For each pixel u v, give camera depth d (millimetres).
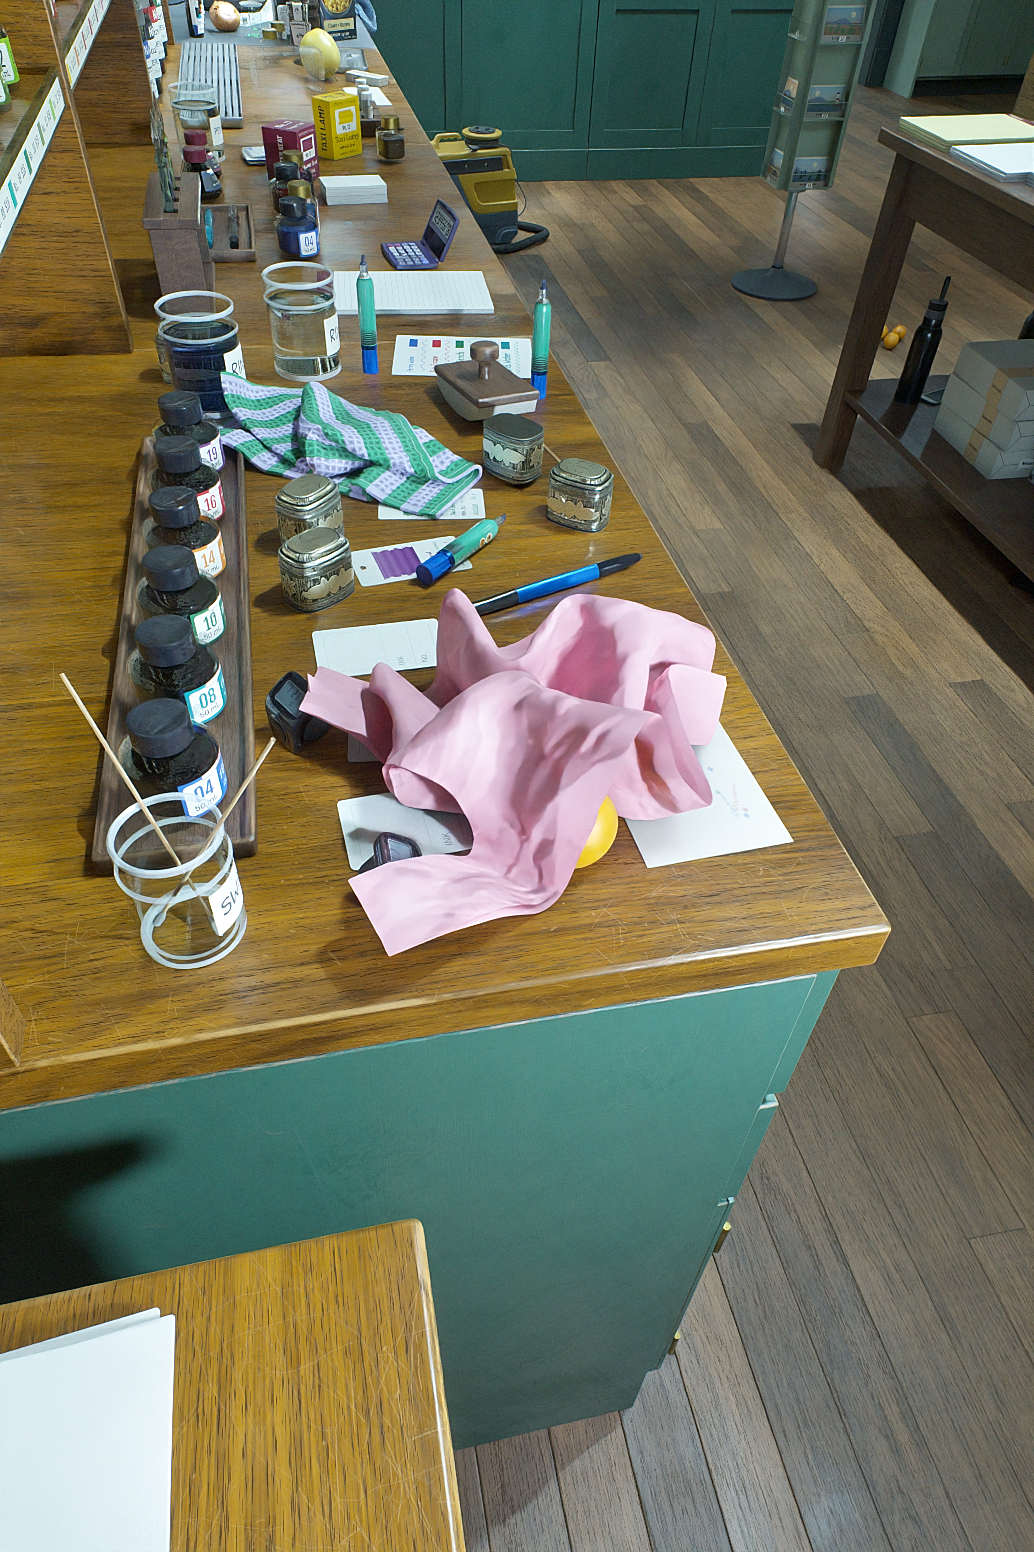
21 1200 535
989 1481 1119
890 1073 1468
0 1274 589
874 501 2718
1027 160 2072
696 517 2626
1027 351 2360
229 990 485
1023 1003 1566
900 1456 1131
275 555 768
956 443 2448
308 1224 633
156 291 1157
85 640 681
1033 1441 1148
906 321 3702
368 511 822
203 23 2301
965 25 6319
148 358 1022
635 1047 562
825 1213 1318
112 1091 483
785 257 4194
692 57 4693
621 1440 1128
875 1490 1108
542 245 4204
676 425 3019
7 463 853
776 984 544
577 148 4841
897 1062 1481
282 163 1342
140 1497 336
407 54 4461
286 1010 478
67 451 873
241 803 569
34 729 615
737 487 2752
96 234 950
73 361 1008
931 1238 1301
